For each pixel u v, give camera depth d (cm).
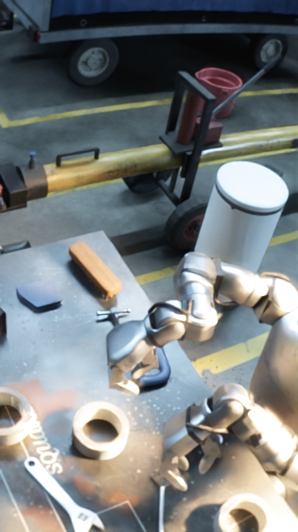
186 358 127.6
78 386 117.9
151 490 103.6
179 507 101.8
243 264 239.6
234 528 99.8
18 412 110.9
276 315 108.2
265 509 98.8
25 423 104.4
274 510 103.5
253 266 243.8
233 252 234.7
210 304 95.5
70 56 357.4
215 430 85.2
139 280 261.4
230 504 98.8
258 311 110.8
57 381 117.9
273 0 393.2
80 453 106.9
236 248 232.9
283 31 415.1
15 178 227.9
